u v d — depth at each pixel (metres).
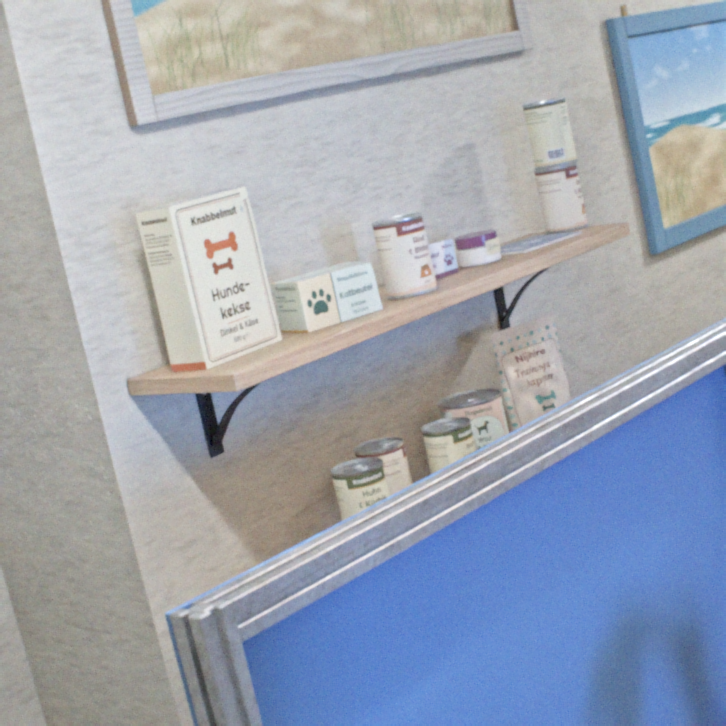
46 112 1.792
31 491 1.986
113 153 1.868
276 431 2.064
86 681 2.029
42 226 1.812
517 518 1.638
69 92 1.819
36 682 2.118
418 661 1.505
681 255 2.921
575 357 2.623
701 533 1.941
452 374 2.360
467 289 2.069
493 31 2.463
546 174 2.415
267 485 2.047
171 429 1.922
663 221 2.850
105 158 1.858
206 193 1.897
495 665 1.600
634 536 1.817
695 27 2.990
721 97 3.058
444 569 1.541
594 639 1.744
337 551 1.365
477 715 1.574
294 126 2.116
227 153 2.016
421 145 2.327
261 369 1.766
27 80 1.772
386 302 2.055
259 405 2.042
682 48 2.944
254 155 2.054
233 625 1.266
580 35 2.685
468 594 1.569
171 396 1.925
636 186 2.805
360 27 2.212
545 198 2.430
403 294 2.055
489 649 1.593
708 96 3.015
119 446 1.857
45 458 1.943
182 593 1.924
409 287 2.051
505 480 1.558
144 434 1.888
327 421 2.142
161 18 1.919
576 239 2.308
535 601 1.658
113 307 1.859
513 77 2.521
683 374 1.851
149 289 1.904
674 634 1.881
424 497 1.461
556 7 2.631
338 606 1.421
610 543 1.776
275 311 2.073
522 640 1.638
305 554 1.369
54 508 1.961
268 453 2.051
